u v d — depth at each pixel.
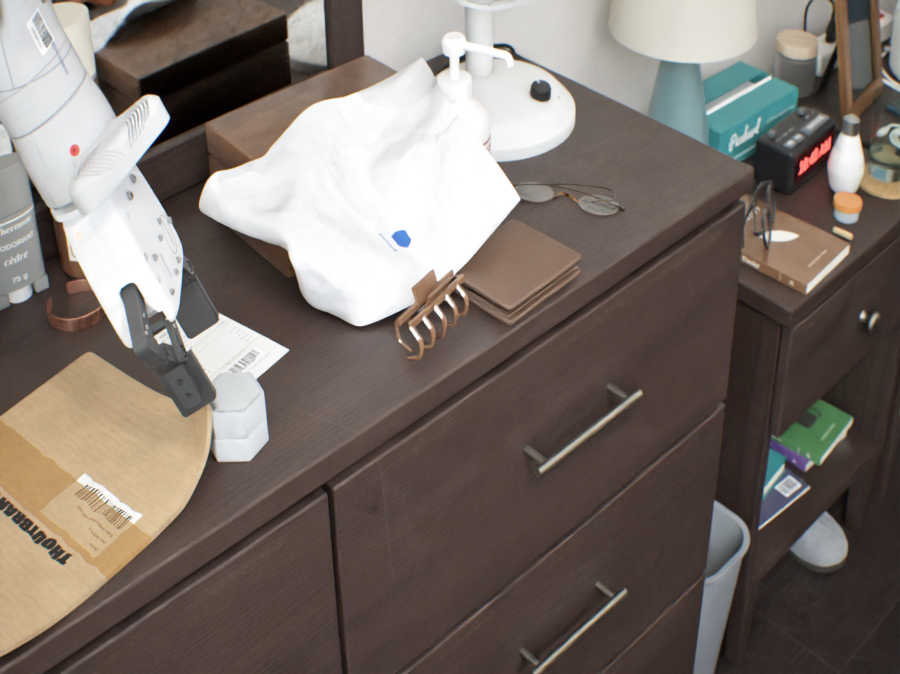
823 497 1.964
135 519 0.936
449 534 1.158
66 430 1.020
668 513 1.468
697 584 1.599
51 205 0.862
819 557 2.049
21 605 0.860
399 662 1.170
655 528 1.457
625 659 1.520
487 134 1.194
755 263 1.652
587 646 1.434
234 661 1.001
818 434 2.041
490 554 1.219
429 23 1.588
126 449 0.999
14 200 1.135
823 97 2.058
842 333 1.726
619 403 1.244
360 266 1.115
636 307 1.262
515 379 1.151
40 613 0.857
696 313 1.356
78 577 0.889
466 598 1.215
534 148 1.368
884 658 1.913
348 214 1.159
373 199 1.183
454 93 1.172
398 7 1.540
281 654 1.041
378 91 1.222
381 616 1.125
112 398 1.052
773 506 1.939
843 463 2.024
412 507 1.103
